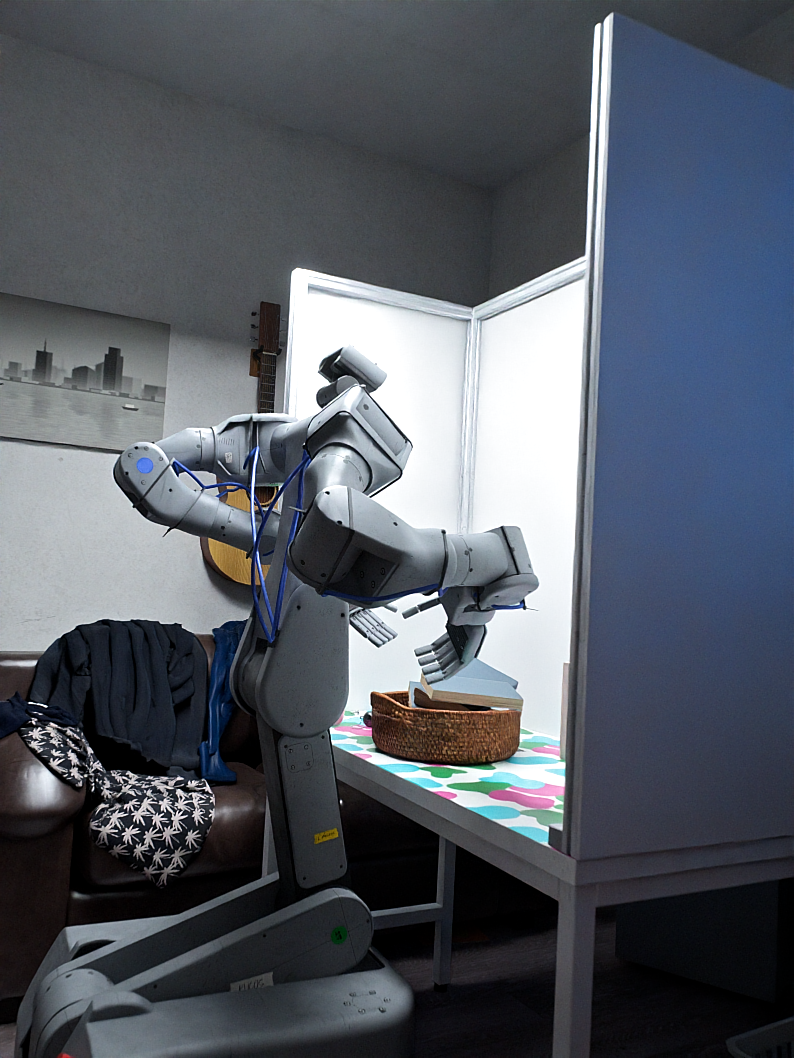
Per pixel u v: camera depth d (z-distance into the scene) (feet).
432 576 3.966
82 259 9.612
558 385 6.804
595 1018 7.139
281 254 10.753
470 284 12.105
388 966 5.033
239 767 8.762
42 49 9.465
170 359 10.055
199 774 8.299
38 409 9.242
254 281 10.574
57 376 9.340
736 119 4.077
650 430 3.784
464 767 5.255
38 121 9.427
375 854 7.933
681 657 3.830
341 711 4.917
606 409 3.676
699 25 8.524
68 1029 4.312
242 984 4.676
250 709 5.417
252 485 5.414
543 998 7.440
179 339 10.112
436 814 4.551
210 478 10.249
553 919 9.238
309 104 10.315
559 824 3.749
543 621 6.753
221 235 10.387
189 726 8.676
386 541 3.756
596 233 3.741
